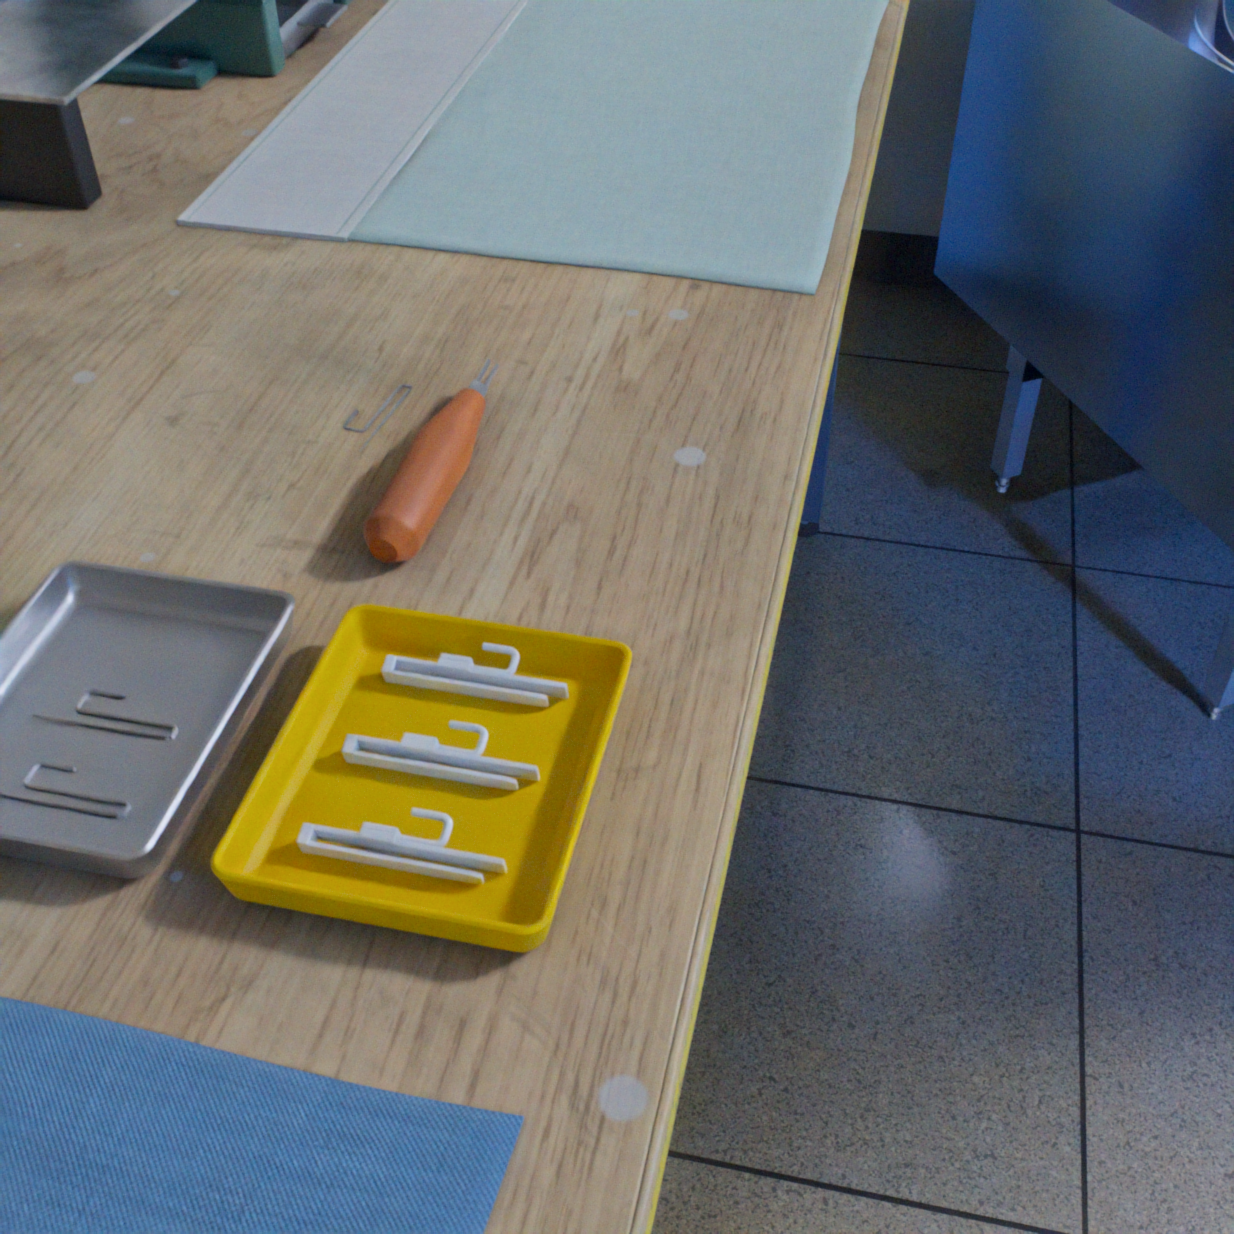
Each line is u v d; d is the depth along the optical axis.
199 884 0.457
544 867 0.457
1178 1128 1.248
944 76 2.104
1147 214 1.454
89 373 0.680
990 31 1.632
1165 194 1.422
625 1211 0.378
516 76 0.941
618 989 0.428
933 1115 1.257
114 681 0.520
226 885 0.442
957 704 1.630
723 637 0.542
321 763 0.490
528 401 0.661
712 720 0.510
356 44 0.980
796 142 0.864
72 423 0.649
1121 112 1.454
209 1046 0.414
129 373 0.680
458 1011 0.423
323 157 0.848
